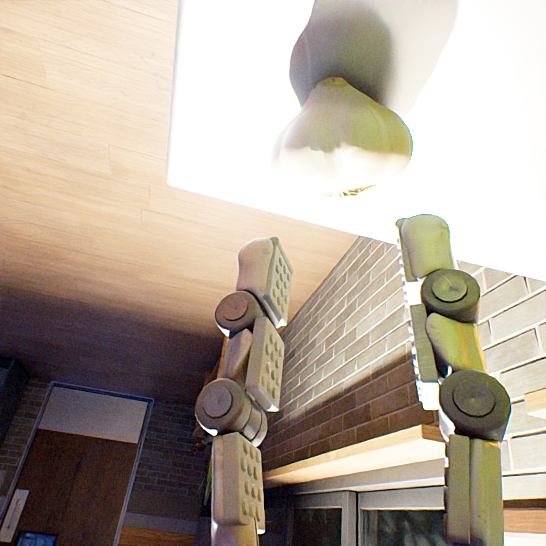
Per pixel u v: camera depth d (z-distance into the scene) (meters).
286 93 0.163
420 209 0.209
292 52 0.150
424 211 0.210
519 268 0.241
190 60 0.157
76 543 3.802
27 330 3.067
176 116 0.179
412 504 1.141
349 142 0.133
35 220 1.843
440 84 0.153
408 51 0.145
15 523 3.765
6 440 3.972
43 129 1.388
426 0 0.131
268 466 2.164
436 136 0.172
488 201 0.199
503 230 0.215
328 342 1.719
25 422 4.069
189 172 0.206
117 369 3.652
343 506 1.428
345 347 1.538
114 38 1.093
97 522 3.902
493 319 0.849
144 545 3.862
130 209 1.689
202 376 3.531
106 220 1.775
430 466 1.006
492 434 0.086
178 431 4.344
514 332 0.791
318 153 0.137
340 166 0.138
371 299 1.414
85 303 2.534
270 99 0.166
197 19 0.144
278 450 2.054
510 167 0.181
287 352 2.302
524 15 0.132
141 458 4.159
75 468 4.046
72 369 3.816
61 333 3.037
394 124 0.139
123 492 4.050
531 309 0.766
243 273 0.128
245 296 0.121
